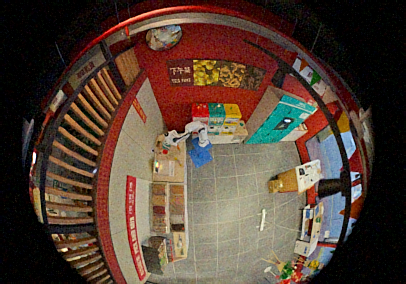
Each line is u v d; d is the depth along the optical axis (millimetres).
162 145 1966
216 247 1695
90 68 770
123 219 685
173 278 1041
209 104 1984
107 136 676
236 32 744
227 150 2903
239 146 2962
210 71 1370
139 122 1294
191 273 1212
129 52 754
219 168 2674
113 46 672
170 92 1762
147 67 1214
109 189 628
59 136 1467
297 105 1288
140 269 425
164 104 2034
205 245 1735
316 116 1793
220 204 2257
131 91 1001
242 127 2521
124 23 184
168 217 1423
